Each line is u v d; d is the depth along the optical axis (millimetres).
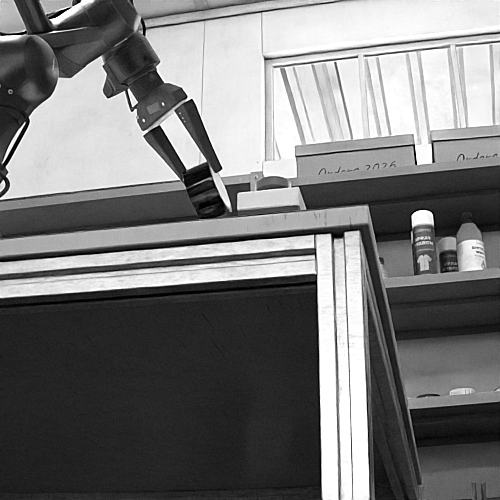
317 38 3743
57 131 3841
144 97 1678
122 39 1584
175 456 1847
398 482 1858
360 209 965
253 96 3692
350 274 948
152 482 2074
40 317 1192
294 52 3773
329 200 3076
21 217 3196
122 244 1007
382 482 2066
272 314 1174
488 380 3011
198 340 1258
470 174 2915
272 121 3687
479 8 3634
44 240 1030
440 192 3020
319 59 3766
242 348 1284
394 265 3258
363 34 3702
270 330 1223
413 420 2741
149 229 1007
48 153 3804
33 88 1305
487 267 3176
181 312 1171
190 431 1674
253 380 1409
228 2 3878
